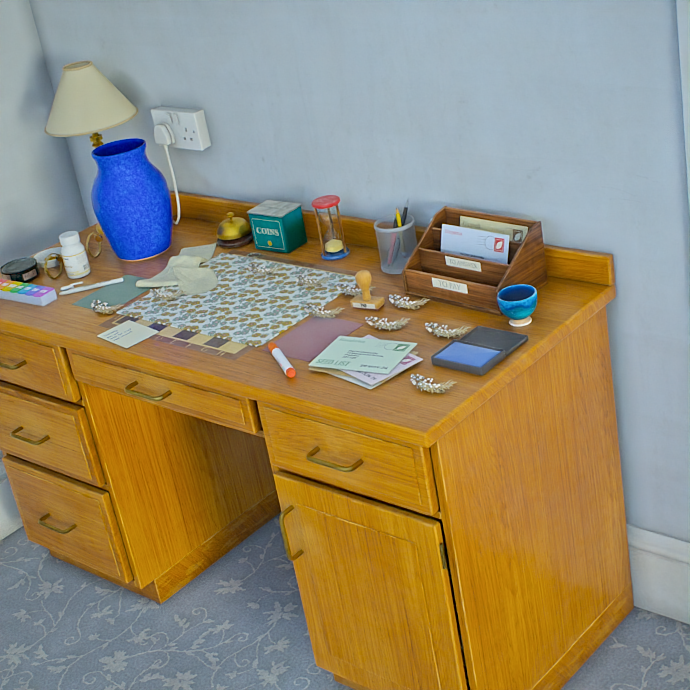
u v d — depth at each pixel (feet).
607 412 8.527
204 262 9.764
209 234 10.269
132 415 9.733
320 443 7.742
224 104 9.909
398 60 8.636
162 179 9.919
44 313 9.418
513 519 7.892
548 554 8.268
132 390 8.615
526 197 8.442
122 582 10.530
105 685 9.517
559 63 7.848
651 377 8.419
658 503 8.840
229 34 9.550
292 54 9.230
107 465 9.634
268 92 9.549
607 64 7.640
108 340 8.794
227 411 8.213
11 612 10.521
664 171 7.703
